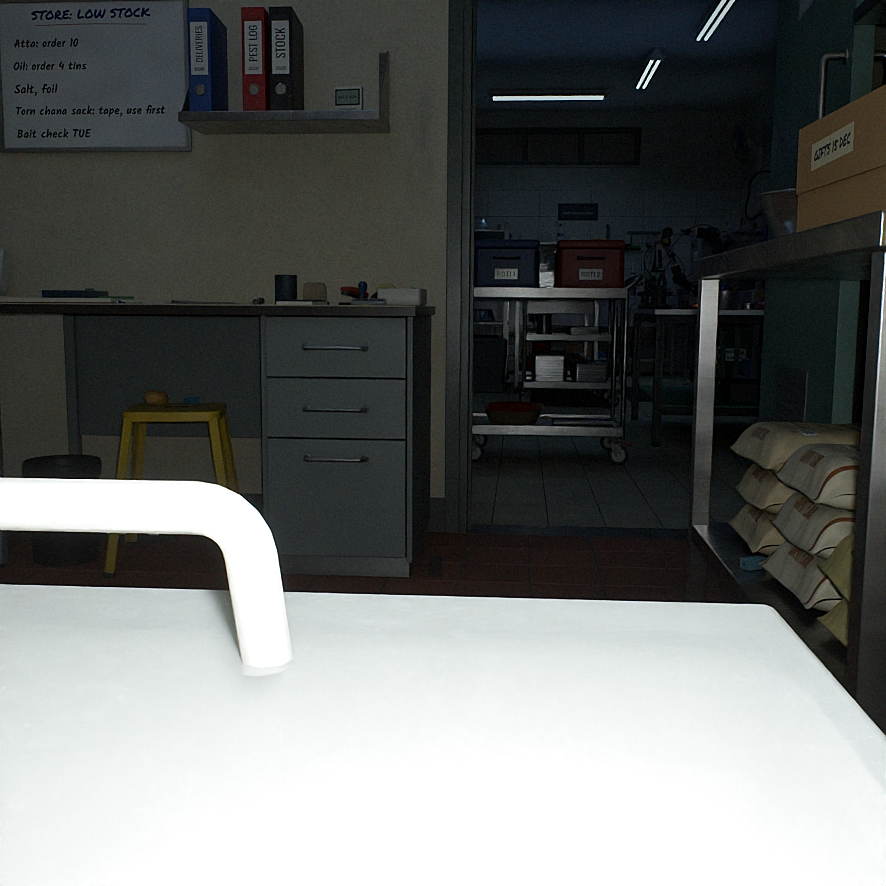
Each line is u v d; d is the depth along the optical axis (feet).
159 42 10.647
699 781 0.553
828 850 0.483
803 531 5.168
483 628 0.813
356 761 0.574
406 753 0.585
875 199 3.797
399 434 8.981
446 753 0.585
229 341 10.822
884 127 3.688
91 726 0.618
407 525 9.136
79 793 0.533
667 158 37.811
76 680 0.694
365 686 0.687
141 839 0.488
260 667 0.722
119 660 0.733
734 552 6.250
